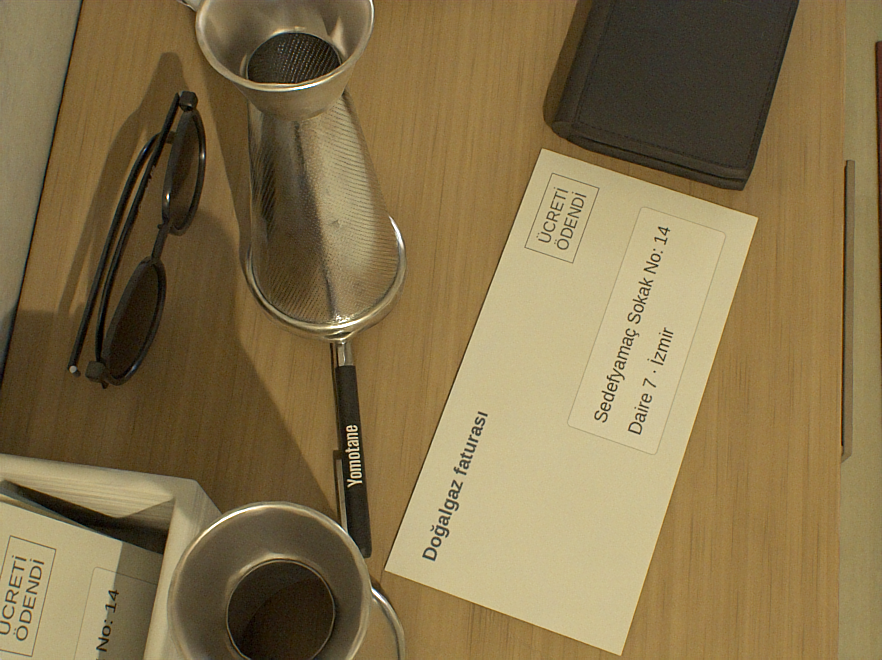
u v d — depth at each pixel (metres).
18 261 0.663
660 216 0.672
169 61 0.702
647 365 0.648
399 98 0.695
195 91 0.696
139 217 0.674
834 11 0.710
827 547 0.622
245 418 0.642
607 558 0.620
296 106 0.502
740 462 0.635
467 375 0.647
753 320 0.656
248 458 0.636
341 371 0.639
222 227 0.673
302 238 0.581
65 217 0.675
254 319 0.657
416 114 0.692
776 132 0.688
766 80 0.675
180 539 0.524
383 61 0.701
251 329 0.656
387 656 0.567
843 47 0.703
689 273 0.663
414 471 0.634
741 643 0.609
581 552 0.620
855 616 1.402
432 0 0.712
